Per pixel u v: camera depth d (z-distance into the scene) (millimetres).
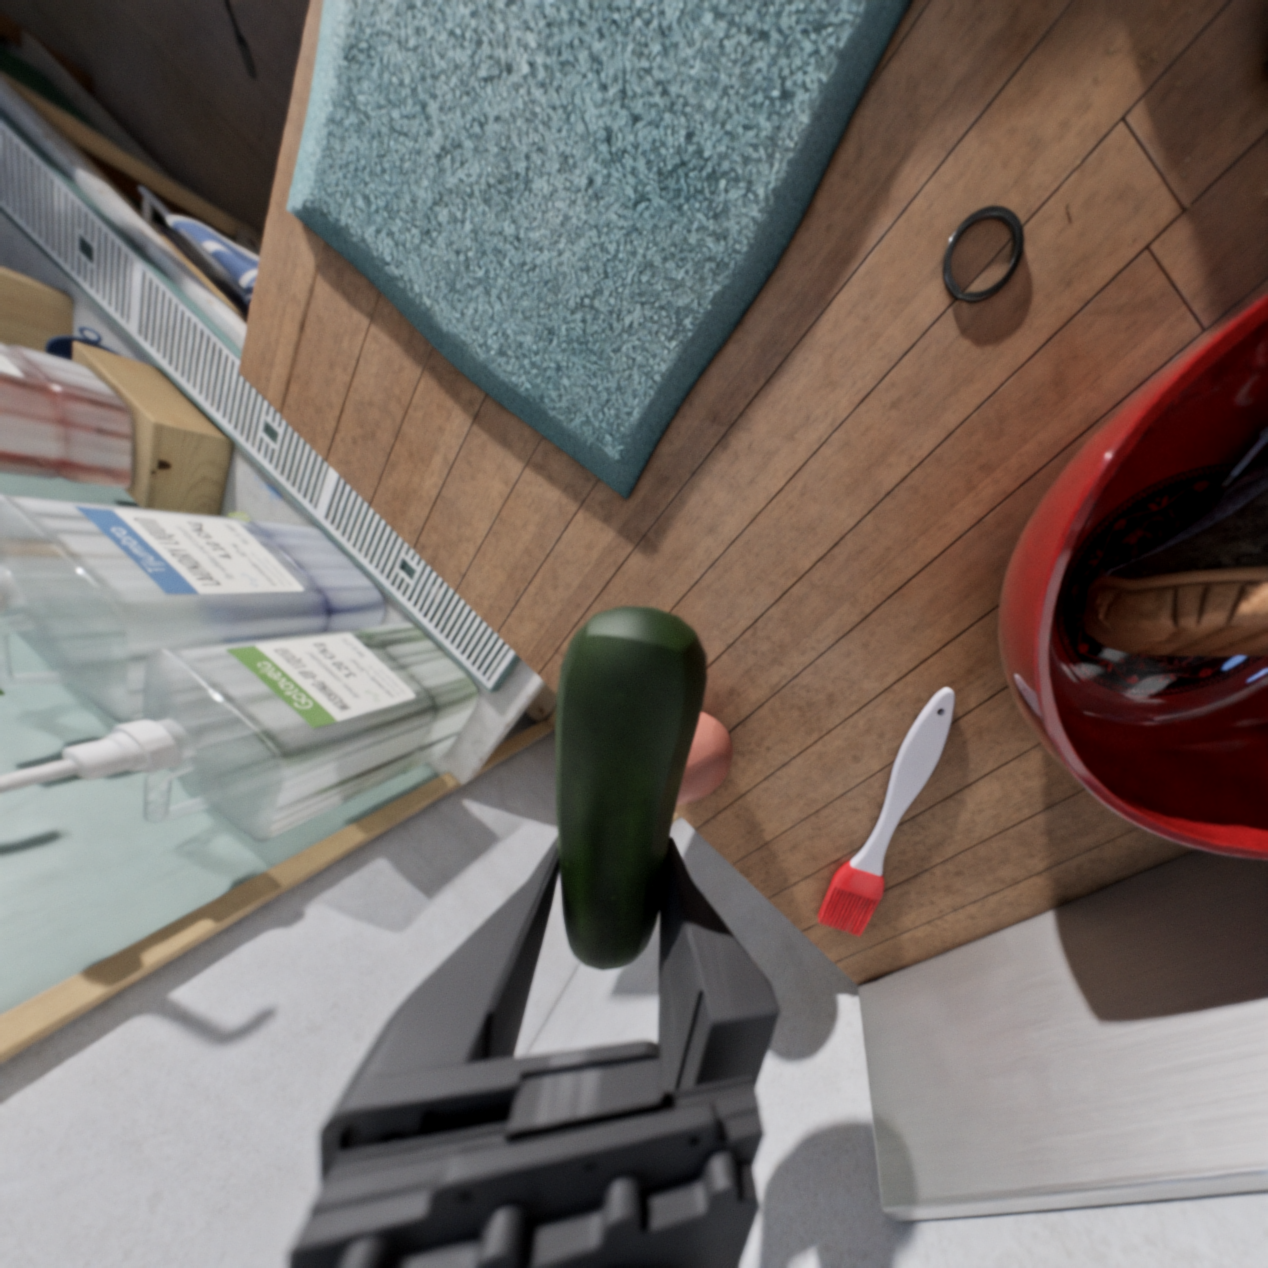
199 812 566
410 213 178
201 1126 427
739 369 177
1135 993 181
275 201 194
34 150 560
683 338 173
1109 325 145
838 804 246
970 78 131
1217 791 153
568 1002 731
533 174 164
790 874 274
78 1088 391
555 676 259
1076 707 182
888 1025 257
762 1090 300
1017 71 128
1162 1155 142
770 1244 219
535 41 148
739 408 183
